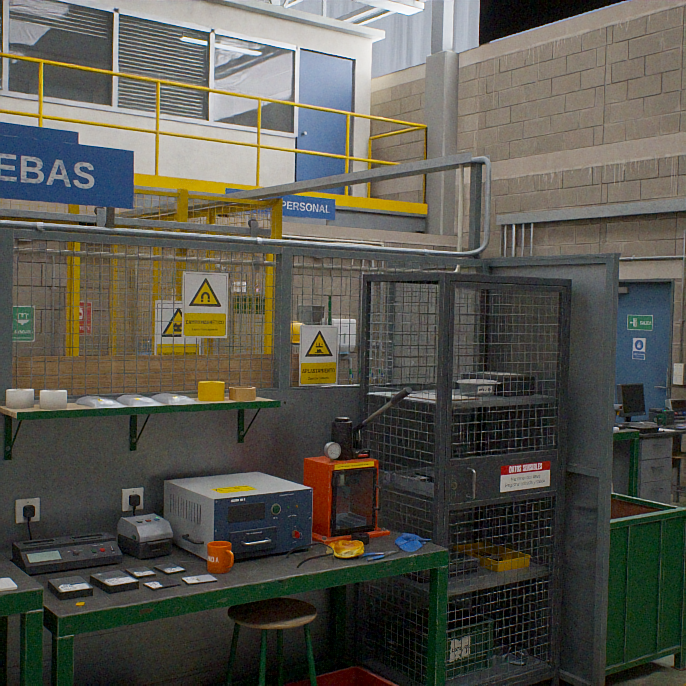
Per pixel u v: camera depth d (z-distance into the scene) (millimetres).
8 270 3300
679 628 4562
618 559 4270
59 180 3413
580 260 4164
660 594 4446
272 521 3409
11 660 3360
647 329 9369
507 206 10777
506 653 4372
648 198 9234
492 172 10964
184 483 3540
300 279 9643
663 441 7634
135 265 8582
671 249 9026
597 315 4128
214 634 3832
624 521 4264
